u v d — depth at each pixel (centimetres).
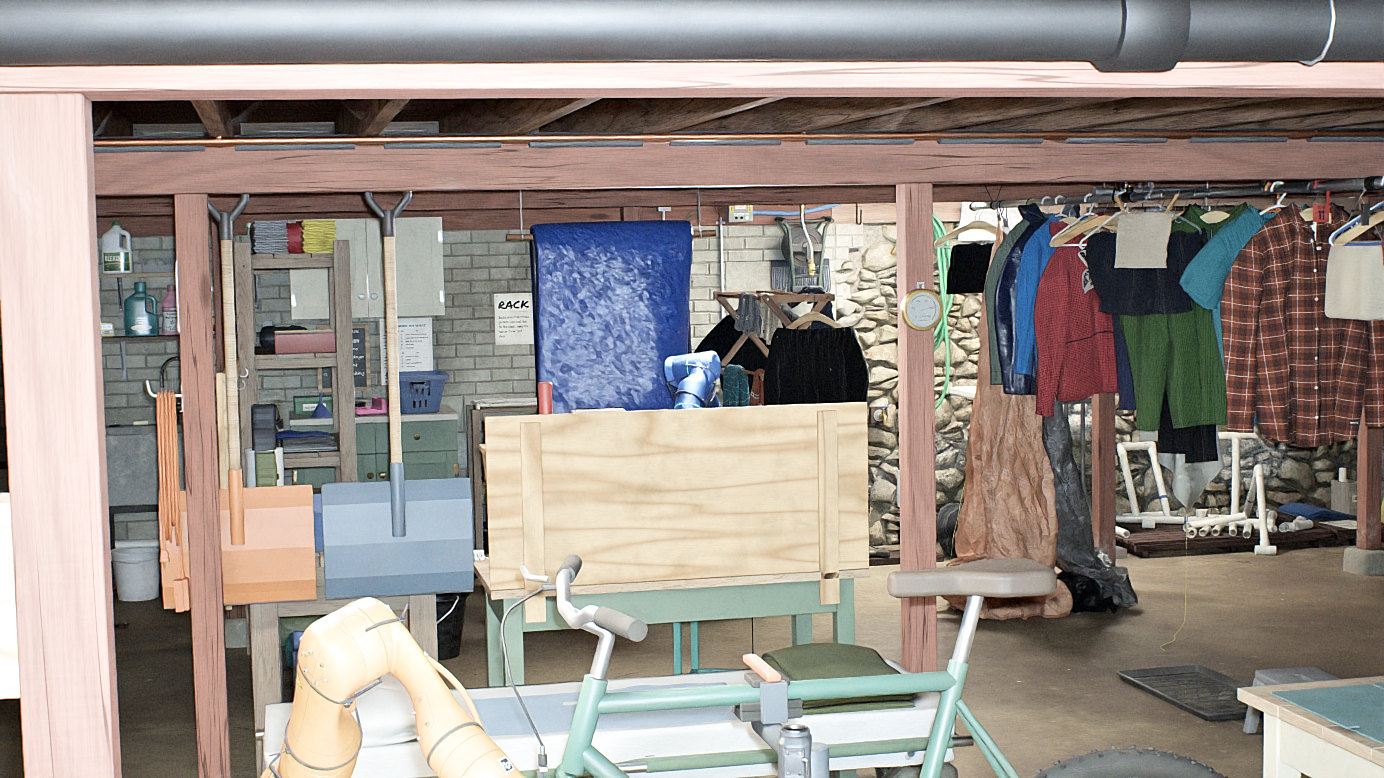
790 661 540.2
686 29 181.2
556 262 840.9
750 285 1075.6
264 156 536.0
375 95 202.3
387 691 502.5
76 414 192.2
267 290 1018.5
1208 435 710.6
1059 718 697.4
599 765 295.9
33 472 191.7
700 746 503.1
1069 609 883.3
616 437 564.1
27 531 192.0
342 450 765.1
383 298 1005.0
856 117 487.8
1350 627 844.3
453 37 176.9
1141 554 1037.7
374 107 455.5
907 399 585.2
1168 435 720.2
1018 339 815.0
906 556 591.3
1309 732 368.4
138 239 1002.3
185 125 746.7
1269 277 625.4
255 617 594.9
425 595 605.9
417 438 985.9
